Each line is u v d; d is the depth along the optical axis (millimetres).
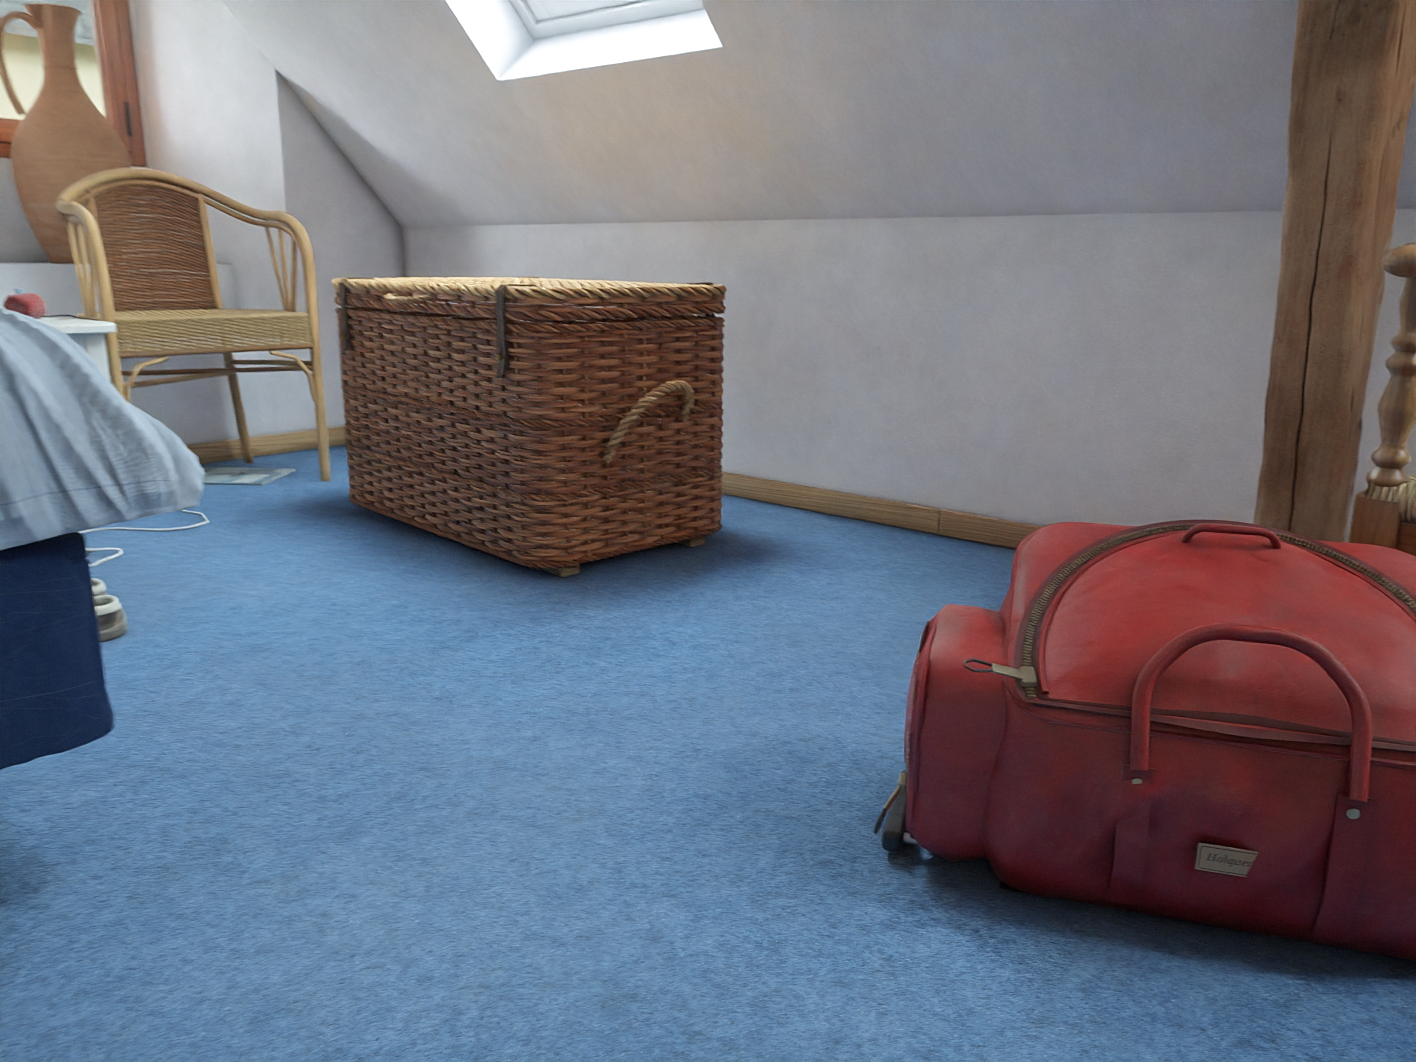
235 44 3172
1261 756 930
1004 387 2276
